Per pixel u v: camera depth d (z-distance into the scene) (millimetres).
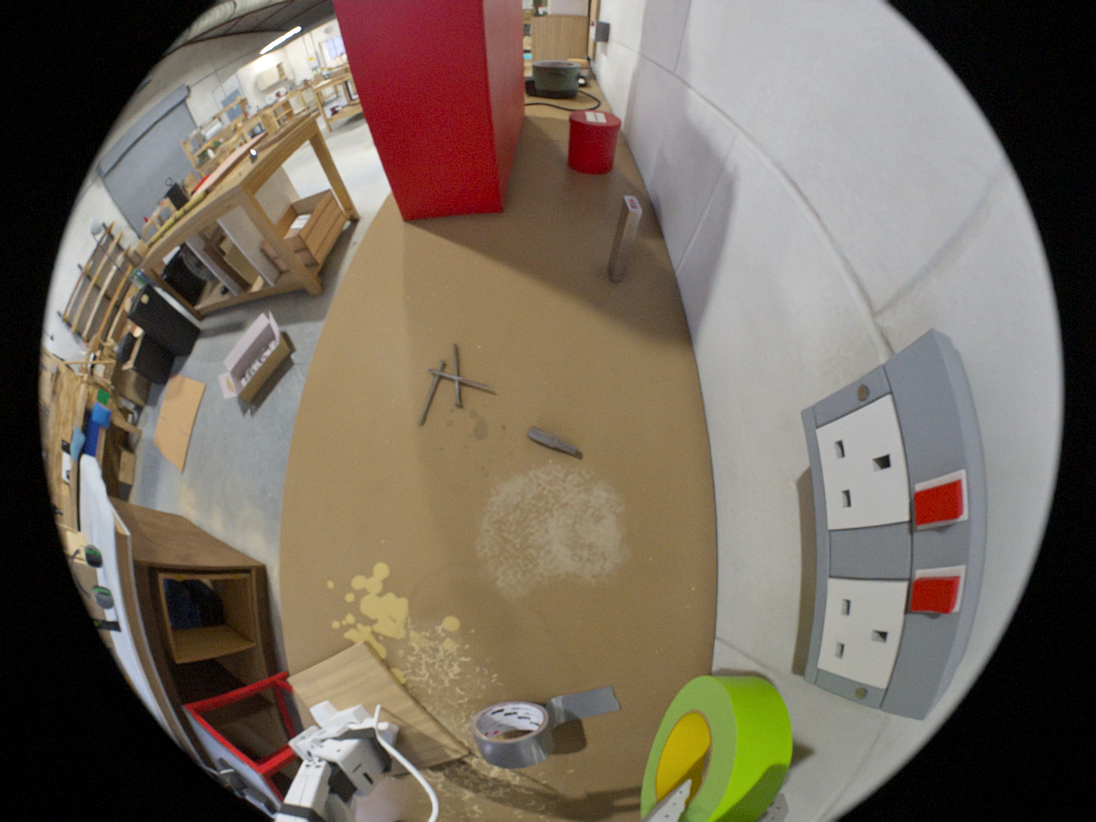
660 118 355
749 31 102
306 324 1415
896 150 51
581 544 263
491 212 426
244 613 703
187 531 737
